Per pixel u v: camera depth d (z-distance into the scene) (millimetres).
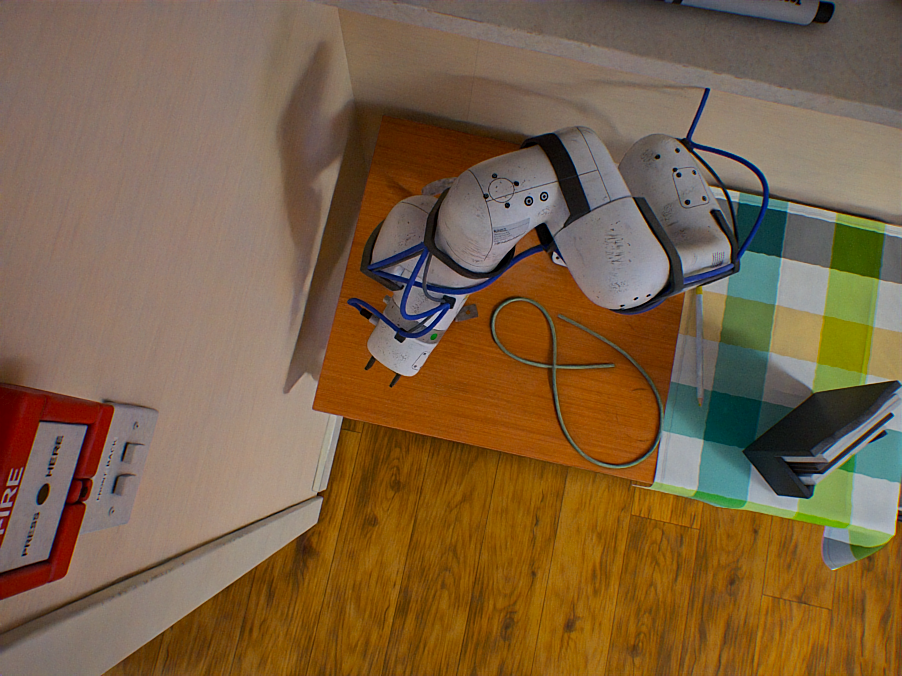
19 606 428
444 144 1086
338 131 1045
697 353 1045
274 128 728
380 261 777
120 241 453
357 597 1669
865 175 1010
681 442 1030
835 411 916
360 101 1111
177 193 524
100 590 543
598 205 636
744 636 1689
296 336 1062
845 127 905
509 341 1044
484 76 964
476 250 657
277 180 780
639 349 1049
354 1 428
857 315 1069
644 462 1024
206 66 528
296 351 1086
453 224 645
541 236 713
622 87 920
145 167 465
